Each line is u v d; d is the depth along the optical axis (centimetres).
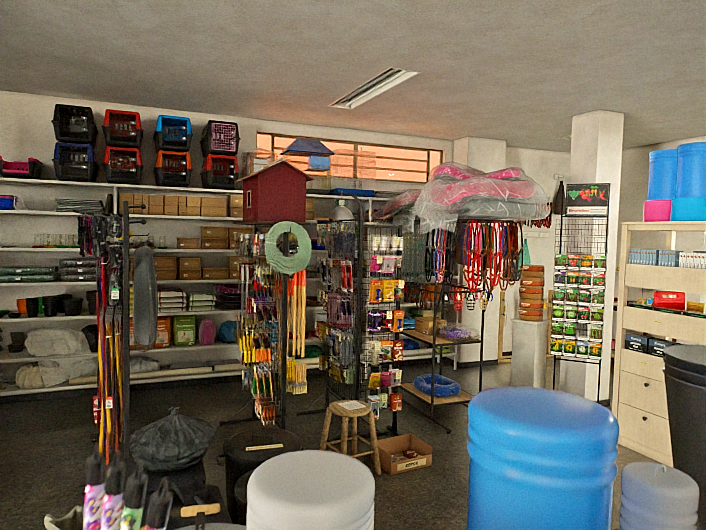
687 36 312.3
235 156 512.9
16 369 493.4
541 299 538.7
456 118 542.8
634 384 411.4
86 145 460.7
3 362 453.0
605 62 360.8
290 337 563.3
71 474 353.8
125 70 403.8
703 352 116.5
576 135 518.0
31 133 485.6
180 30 319.7
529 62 363.8
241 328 418.4
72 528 234.6
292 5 280.5
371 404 412.3
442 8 280.1
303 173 371.7
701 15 282.9
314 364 570.9
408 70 386.3
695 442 102.0
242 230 532.5
